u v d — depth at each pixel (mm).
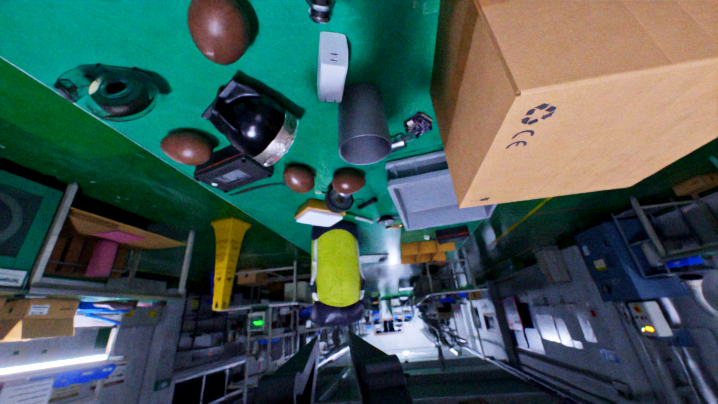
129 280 2963
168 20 300
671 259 2847
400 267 6858
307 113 450
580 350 5819
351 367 12310
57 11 283
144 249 3046
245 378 4318
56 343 4179
